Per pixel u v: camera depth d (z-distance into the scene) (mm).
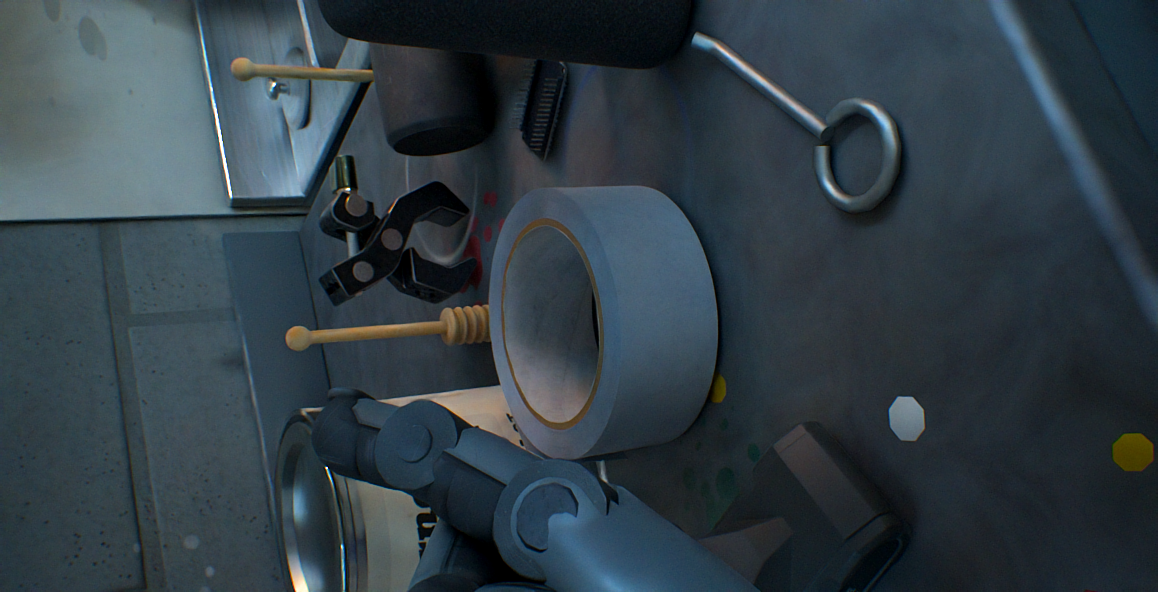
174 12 957
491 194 587
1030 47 300
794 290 386
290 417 498
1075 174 289
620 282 400
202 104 929
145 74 917
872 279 353
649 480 473
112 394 796
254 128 924
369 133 742
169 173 887
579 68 502
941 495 335
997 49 307
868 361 357
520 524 198
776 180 390
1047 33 306
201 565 772
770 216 394
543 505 199
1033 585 308
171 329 837
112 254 844
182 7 963
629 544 189
